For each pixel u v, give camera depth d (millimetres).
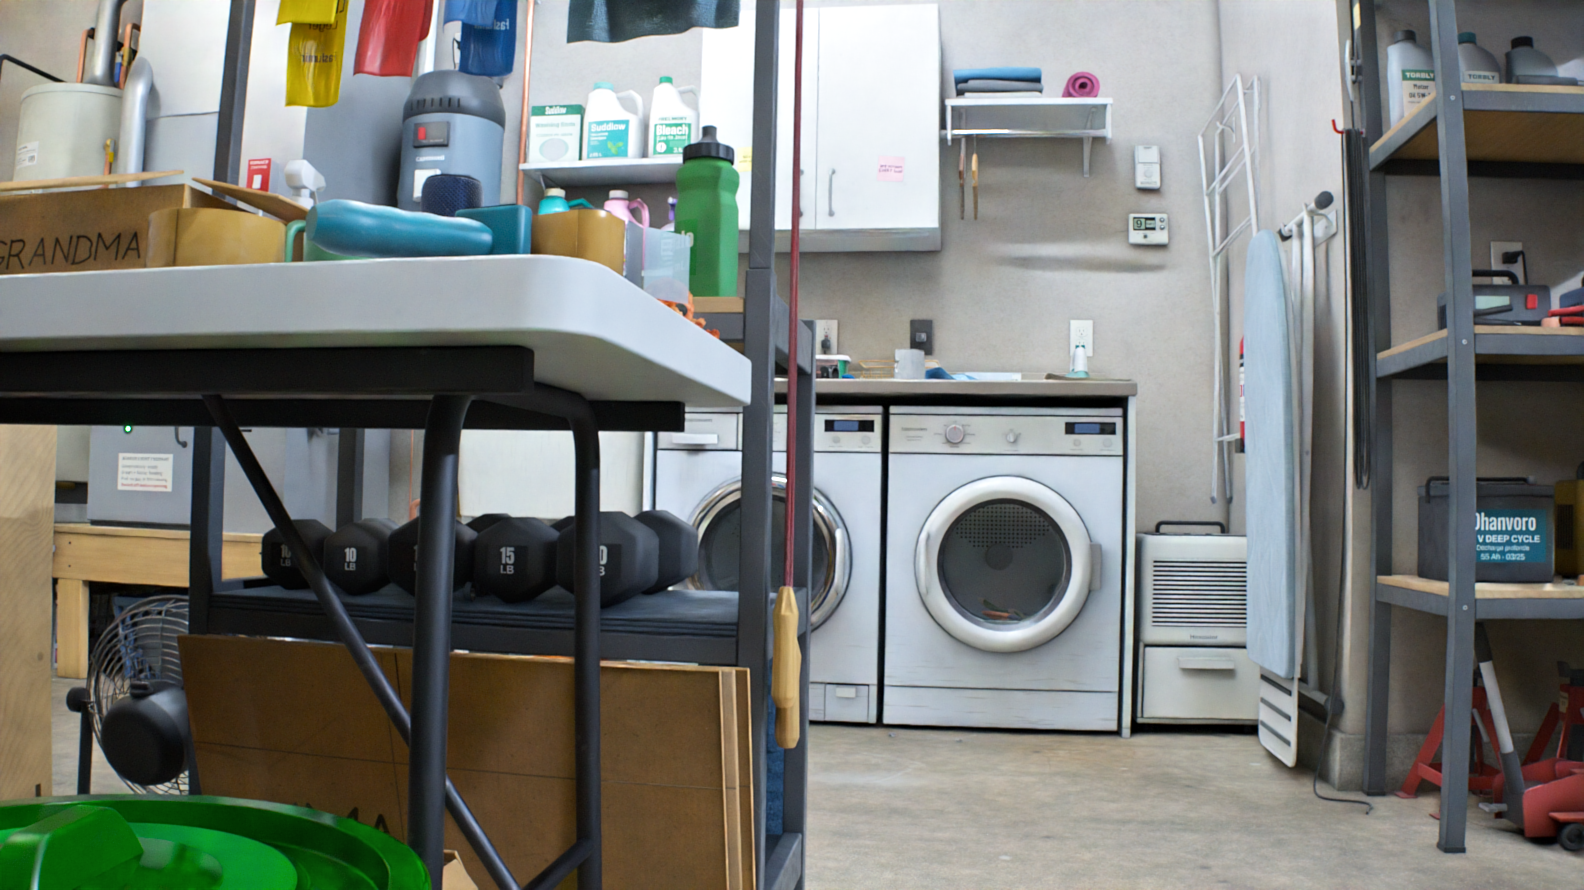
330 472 3505
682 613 1307
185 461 3273
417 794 749
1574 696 2105
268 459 3262
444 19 1385
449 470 777
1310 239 2519
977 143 3696
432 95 3596
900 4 3759
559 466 3209
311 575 961
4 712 1832
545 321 661
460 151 3605
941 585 2971
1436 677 2304
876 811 2197
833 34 3458
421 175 3566
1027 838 2016
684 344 887
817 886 1750
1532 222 2320
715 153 1317
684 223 1310
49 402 1242
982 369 3655
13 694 1854
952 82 3719
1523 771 1978
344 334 682
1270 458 2503
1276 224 2968
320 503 3448
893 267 3716
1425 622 2314
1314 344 2636
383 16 1407
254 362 749
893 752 2730
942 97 3721
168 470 3280
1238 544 2925
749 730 1124
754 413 1249
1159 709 2931
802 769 1568
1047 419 2984
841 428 3063
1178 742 2838
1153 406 3568
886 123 3419
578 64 3919
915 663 3006
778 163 3462
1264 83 3054
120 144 3326
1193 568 2937
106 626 3610
